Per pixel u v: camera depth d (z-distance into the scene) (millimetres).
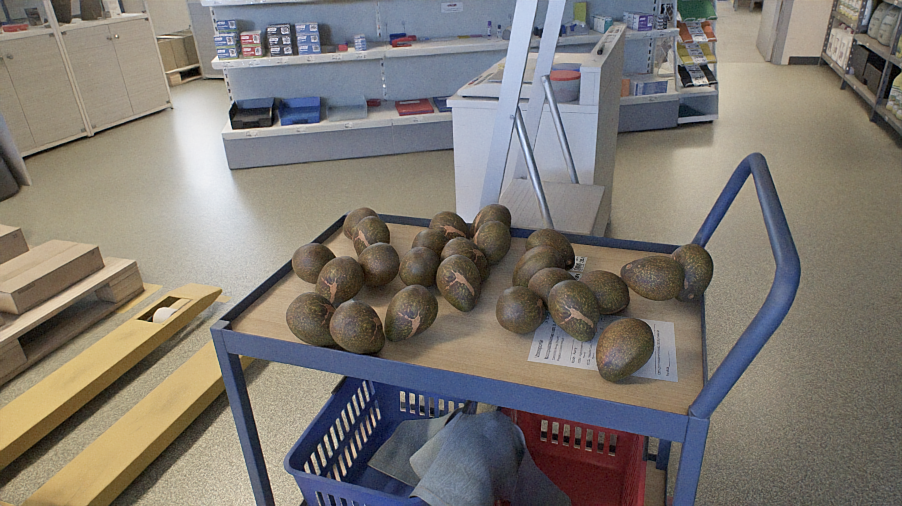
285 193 3503
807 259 2581
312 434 1240
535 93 1637
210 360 1976
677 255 996
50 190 3694
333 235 1307
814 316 2209
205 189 3610
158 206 3400
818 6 5790
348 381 1371
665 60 6418
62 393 1861
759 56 6500
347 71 4223
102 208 3405
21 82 4158
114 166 4058
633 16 4134
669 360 885
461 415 1232
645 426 783
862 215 2940
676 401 808
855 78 4918
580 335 911
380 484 1376
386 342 952
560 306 903
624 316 990
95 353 2038
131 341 2091
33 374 2089
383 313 1026
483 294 1067
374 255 1048
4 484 1664
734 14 9543
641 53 4546
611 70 2166
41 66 4276
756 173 923
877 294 2322
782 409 1796
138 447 1646
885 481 1557
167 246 2939
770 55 6194
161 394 1836
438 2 4132
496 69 2443
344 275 1009
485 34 4270
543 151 1995
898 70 4522
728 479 1577
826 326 2152
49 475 1684
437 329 978
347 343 874
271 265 2723
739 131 4202
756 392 1864
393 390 1527
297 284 1125
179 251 2886
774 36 6110
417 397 1510
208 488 1618
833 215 2953
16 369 2084
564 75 1918
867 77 4526
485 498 1085
